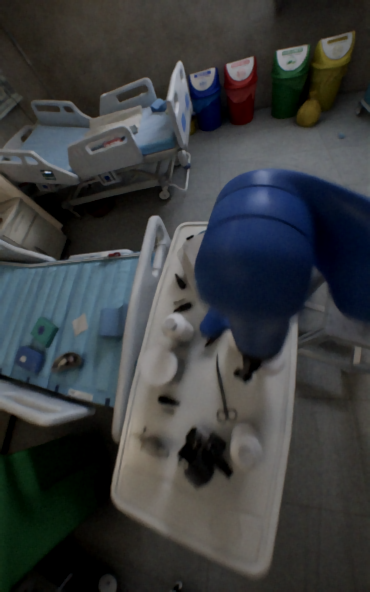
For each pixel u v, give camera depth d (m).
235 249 0.085
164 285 0.639
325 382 1.092
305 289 0.085
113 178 1.753
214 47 1.914
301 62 1.697
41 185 1.842
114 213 2.347
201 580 0.853
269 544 0.313
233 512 0.355
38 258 1.452
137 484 0.426
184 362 0.522
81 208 2.638
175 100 1.337
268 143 2.091
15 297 1.342
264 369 0.346
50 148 1.870
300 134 2.010
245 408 0.434
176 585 0.849
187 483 0.400
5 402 0.756
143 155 1.567
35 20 1.750
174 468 0.421
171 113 1.202
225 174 2.068
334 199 0.100
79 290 1.165
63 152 1.857
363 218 0.093
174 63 2.088
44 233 1.989
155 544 0.981
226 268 0.087
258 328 0.147
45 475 0.881
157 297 0.625
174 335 0.452
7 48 1.861
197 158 2.331
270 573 0.794
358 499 0.820
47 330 1.069
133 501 0.412
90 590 0.948
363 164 1.613
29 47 1.963
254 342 0.195
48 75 2.236
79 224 2.489
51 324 1.104
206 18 1.702
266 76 2.101
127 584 0.922
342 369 1.066
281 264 0.079
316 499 0.874
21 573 0.579
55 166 1.642
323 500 0.863
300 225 0.090
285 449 0.375
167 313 0.595
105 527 1.084
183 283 0.601
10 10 1.669
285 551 0.817
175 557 0.929
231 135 2.347
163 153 1.520
